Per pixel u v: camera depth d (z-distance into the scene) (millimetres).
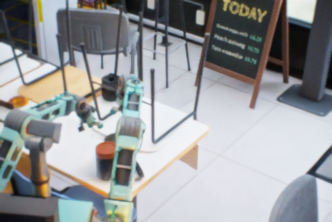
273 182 4029
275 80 5122
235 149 4316
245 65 4717
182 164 4160
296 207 2710
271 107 4777
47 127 2127
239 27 4692
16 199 2056
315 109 4746
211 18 4810
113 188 2279
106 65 5261
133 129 2325
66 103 2573
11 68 3638
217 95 4904
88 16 4198
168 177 4043
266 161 4212
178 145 3049
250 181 4031
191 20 5555
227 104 4798
